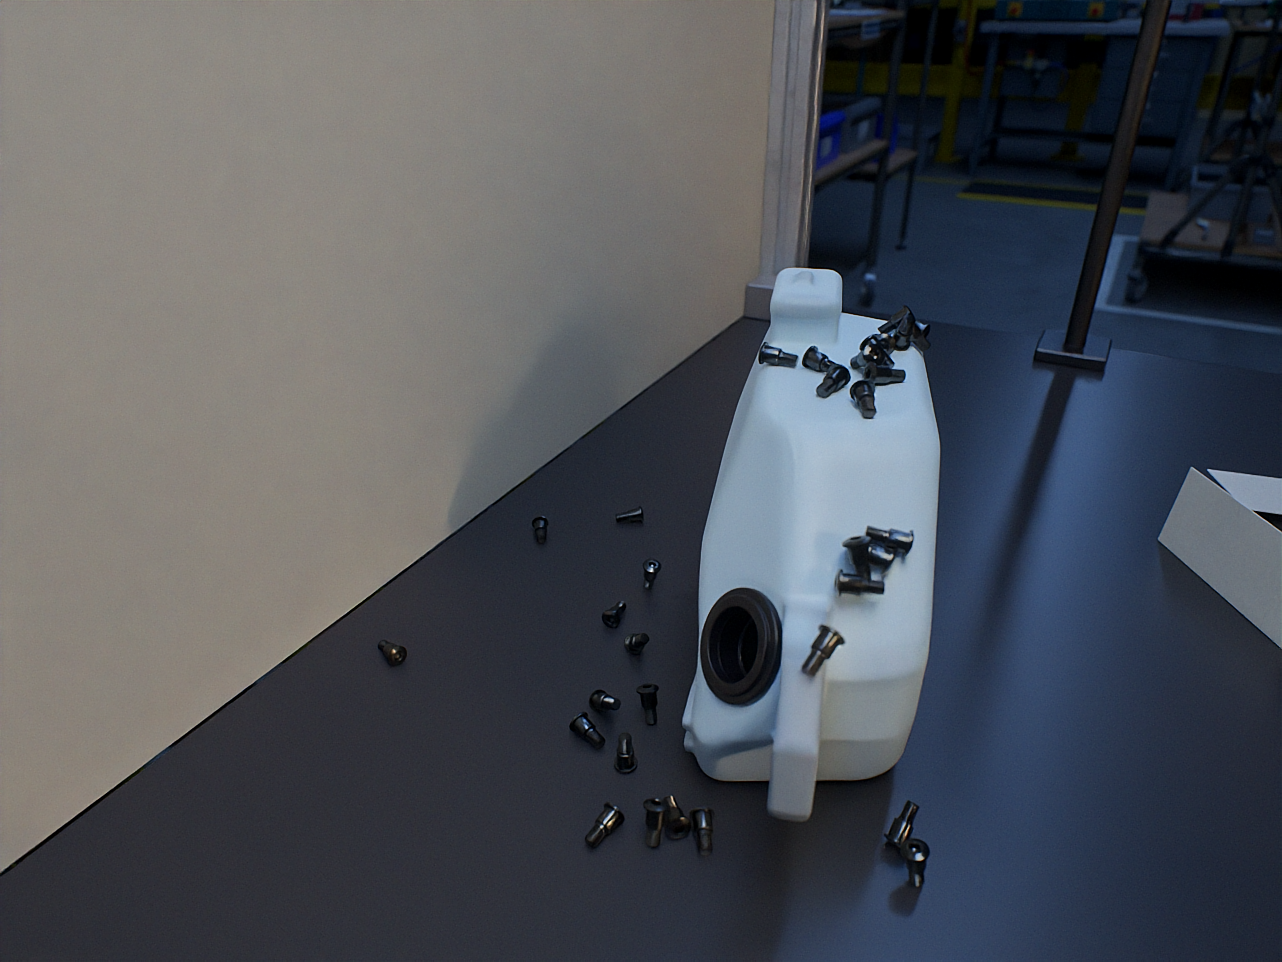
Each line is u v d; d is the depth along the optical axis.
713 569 0.380
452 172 0.487
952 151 5.594
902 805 0.377
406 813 0.376
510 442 0.598
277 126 0.383
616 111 0.618
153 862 0.356
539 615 0.492
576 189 0.597
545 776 0.392
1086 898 0.338
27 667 0.342
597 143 0.606
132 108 0.327
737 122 0.799
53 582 0.343
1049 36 4.774
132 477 0.362
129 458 0.359
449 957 0.320
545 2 0.522
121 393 0.350
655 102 0.662
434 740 0.412
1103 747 0.404
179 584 0.394
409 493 0.518
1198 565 0.517
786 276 0.451
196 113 0.350
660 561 0.536
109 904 0.340
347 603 0.493
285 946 0.324
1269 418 0.699
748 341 0.859
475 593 0.510
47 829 0.365
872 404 0.361
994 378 0.774
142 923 0.333
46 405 0.325
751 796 0.382
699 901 0.338
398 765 0.399
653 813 0.355
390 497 0.504
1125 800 0.378
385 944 0.325
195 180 0.356
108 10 0.312
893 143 3.516
